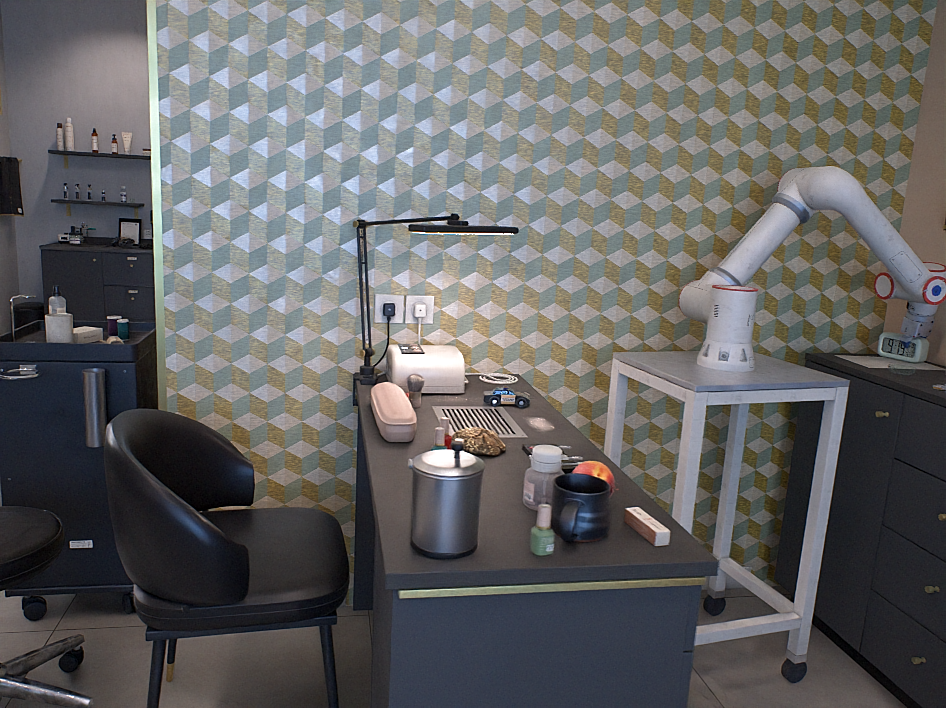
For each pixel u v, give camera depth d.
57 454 2.080
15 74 5.323
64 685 1.917
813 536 1.991
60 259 5.251
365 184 2.109
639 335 2.351
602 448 2.408
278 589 1.531
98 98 5.448
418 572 1.037
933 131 2.309
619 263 2.291
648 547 1.152
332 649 1.609
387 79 2.063
